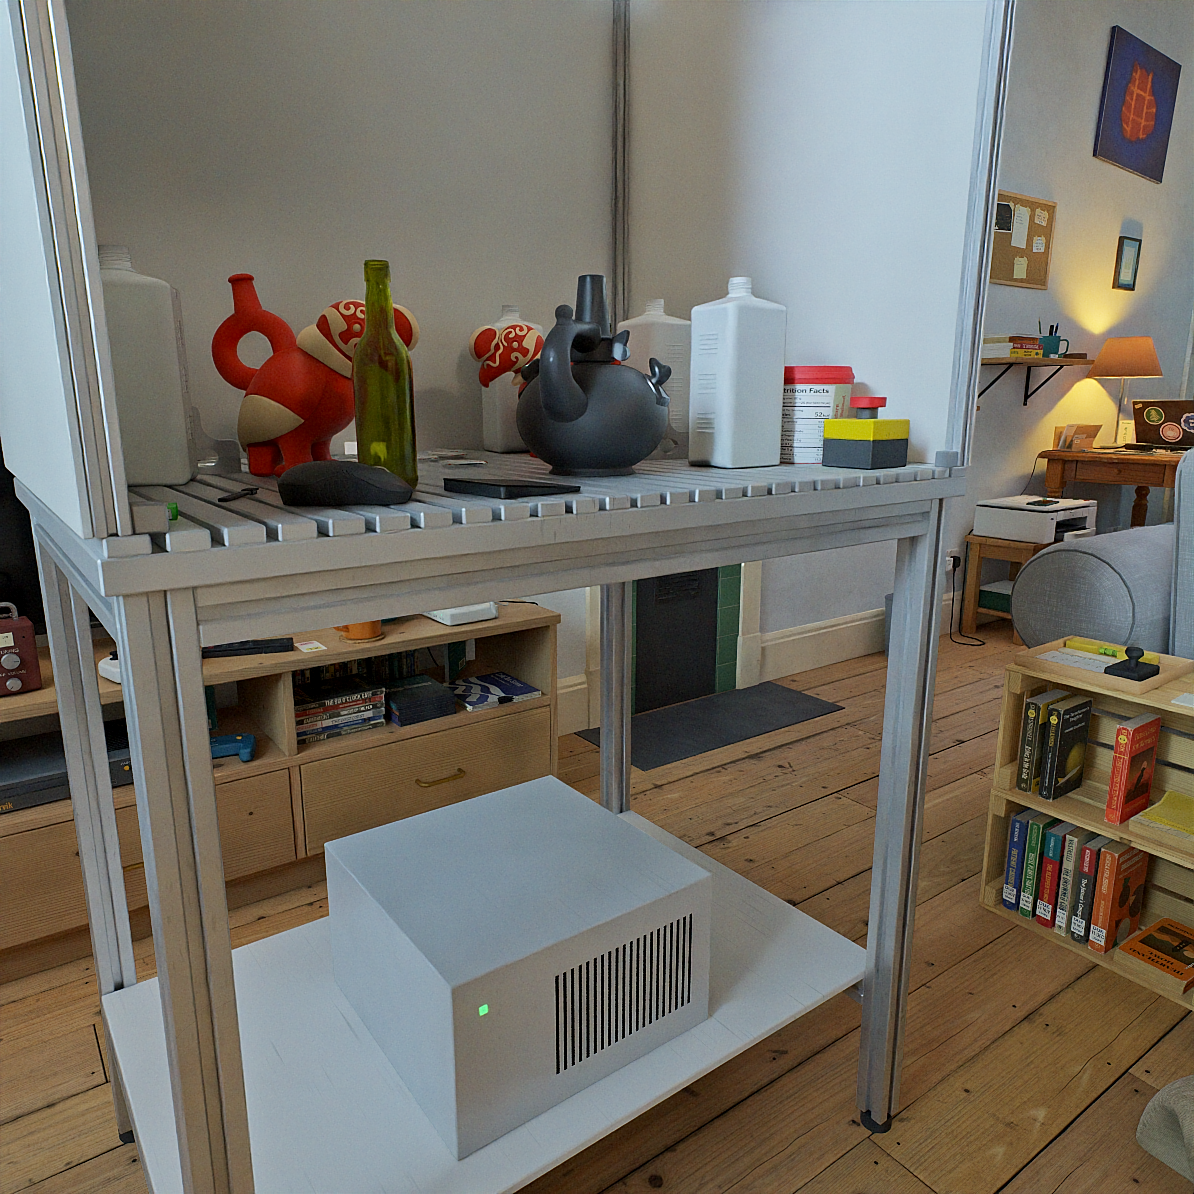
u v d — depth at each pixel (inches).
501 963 34.54
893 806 43.86
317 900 69.45
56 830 58.79
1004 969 60.97
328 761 69.20
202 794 22.58
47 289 18.45
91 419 19.30
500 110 50.88
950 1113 48.80
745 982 45.45
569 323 32.53
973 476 144.09
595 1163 45.60
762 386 38.69
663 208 53.80
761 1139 47.07
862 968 46.57
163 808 22.07
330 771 69.45
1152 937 62.33
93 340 19.09
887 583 135.71
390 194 48.00
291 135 44.53
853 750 98.44
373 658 79.31
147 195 41.33
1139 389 171.91
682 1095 49.97
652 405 34.22
